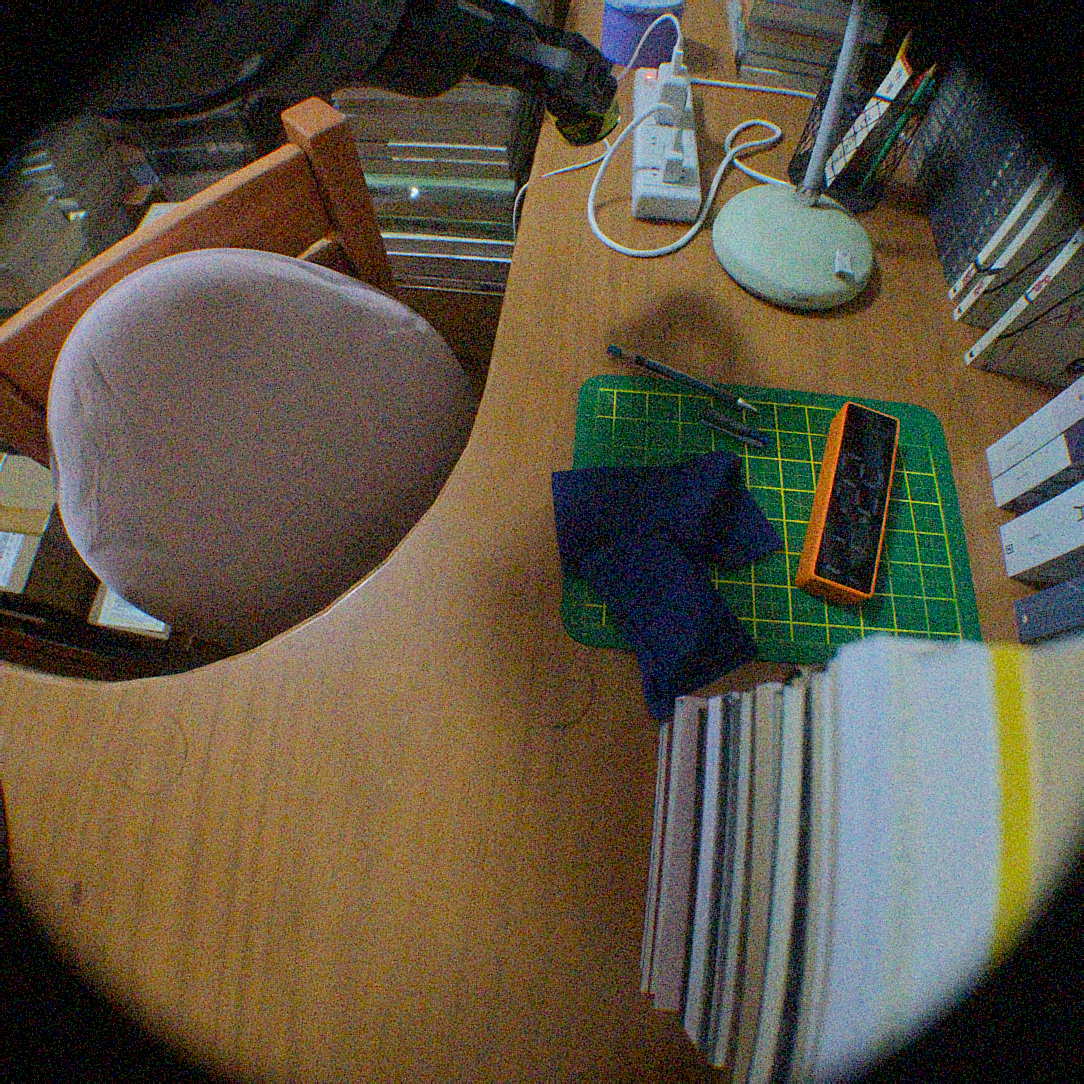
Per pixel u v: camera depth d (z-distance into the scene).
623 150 0.557
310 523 0.454
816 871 0.144
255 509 0.417
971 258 0.454
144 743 0.348
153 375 0.335
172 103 0.814
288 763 0.344
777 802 0.170
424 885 0.319
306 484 0.433
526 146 0.705
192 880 0.317
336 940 0.307
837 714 0.143
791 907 0.152
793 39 0.561
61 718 0.352
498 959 0.304
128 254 0.347
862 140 0.477
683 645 0.349
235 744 0.348
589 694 0.359
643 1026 0.288
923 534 0.394
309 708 0.357
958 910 0.074
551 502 0.409
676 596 0.357
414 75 0.226
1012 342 0.418
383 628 0.376
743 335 0.464
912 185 0.545
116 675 0.878
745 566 0.387
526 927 0.310
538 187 0.534
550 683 0.362
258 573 0.451
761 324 0.469
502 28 0.227
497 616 0.378
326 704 0.358
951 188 0.481
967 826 0.078
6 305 0.808
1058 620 0.331
